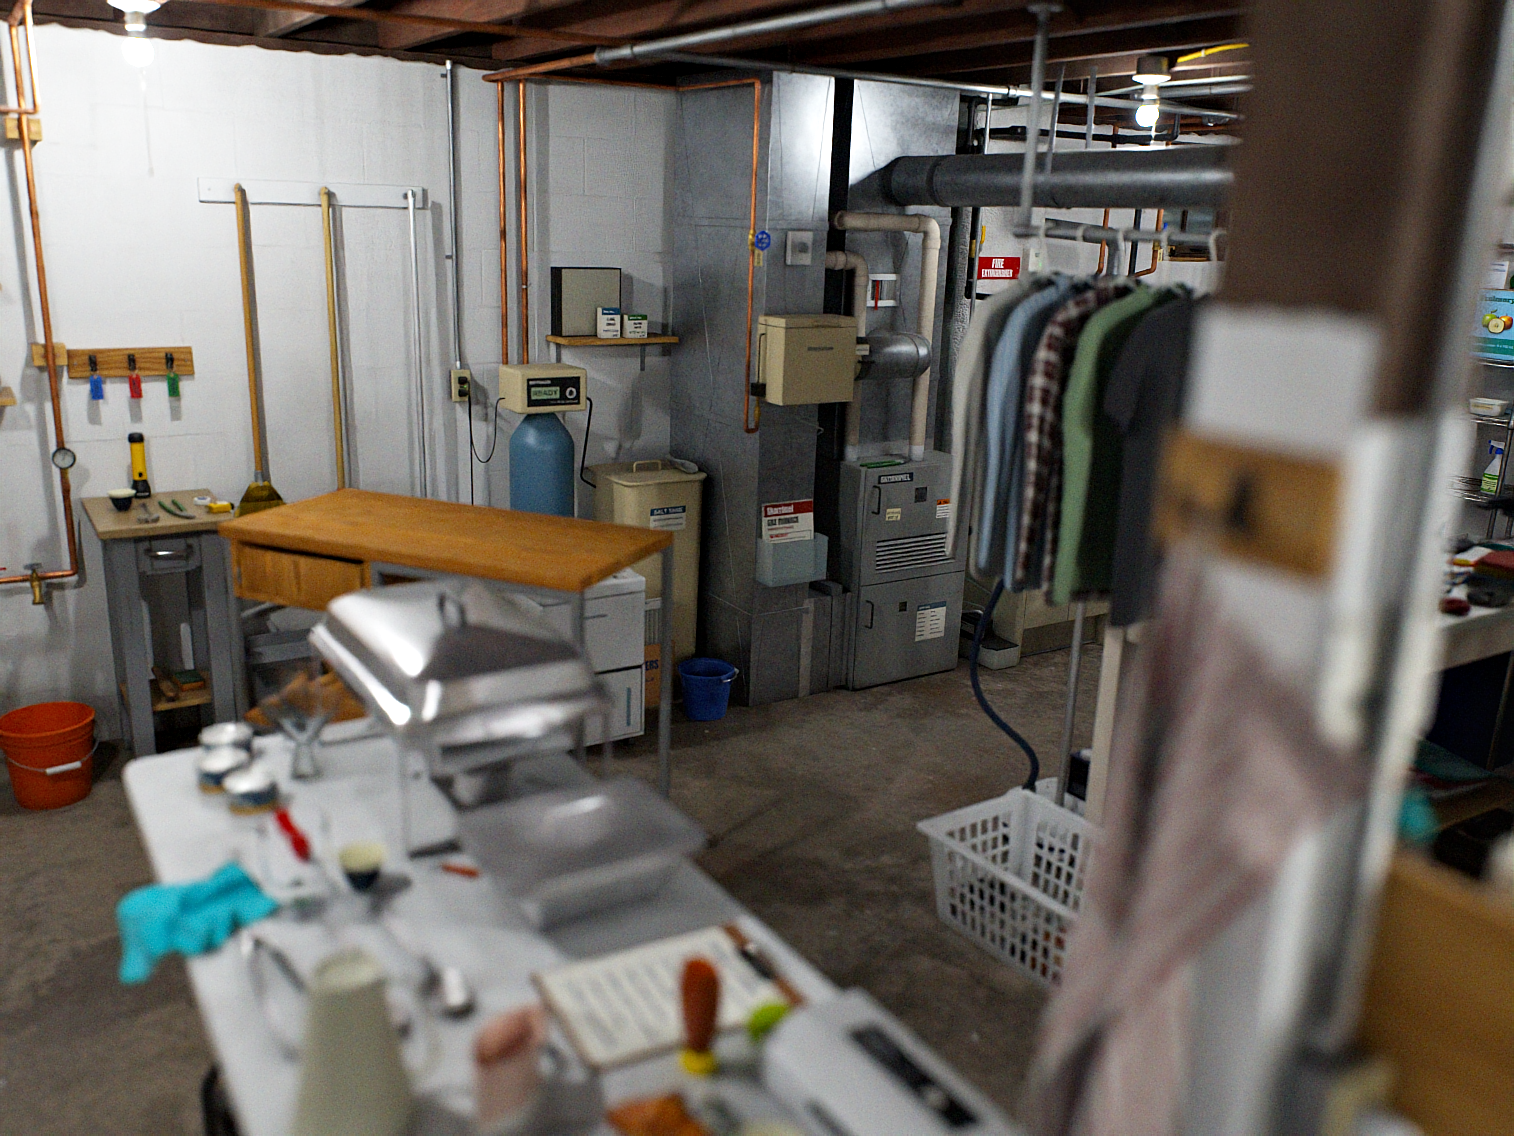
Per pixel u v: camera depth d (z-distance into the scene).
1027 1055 2.802
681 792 4.009
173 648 4.282
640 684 4.266
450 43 4.390
